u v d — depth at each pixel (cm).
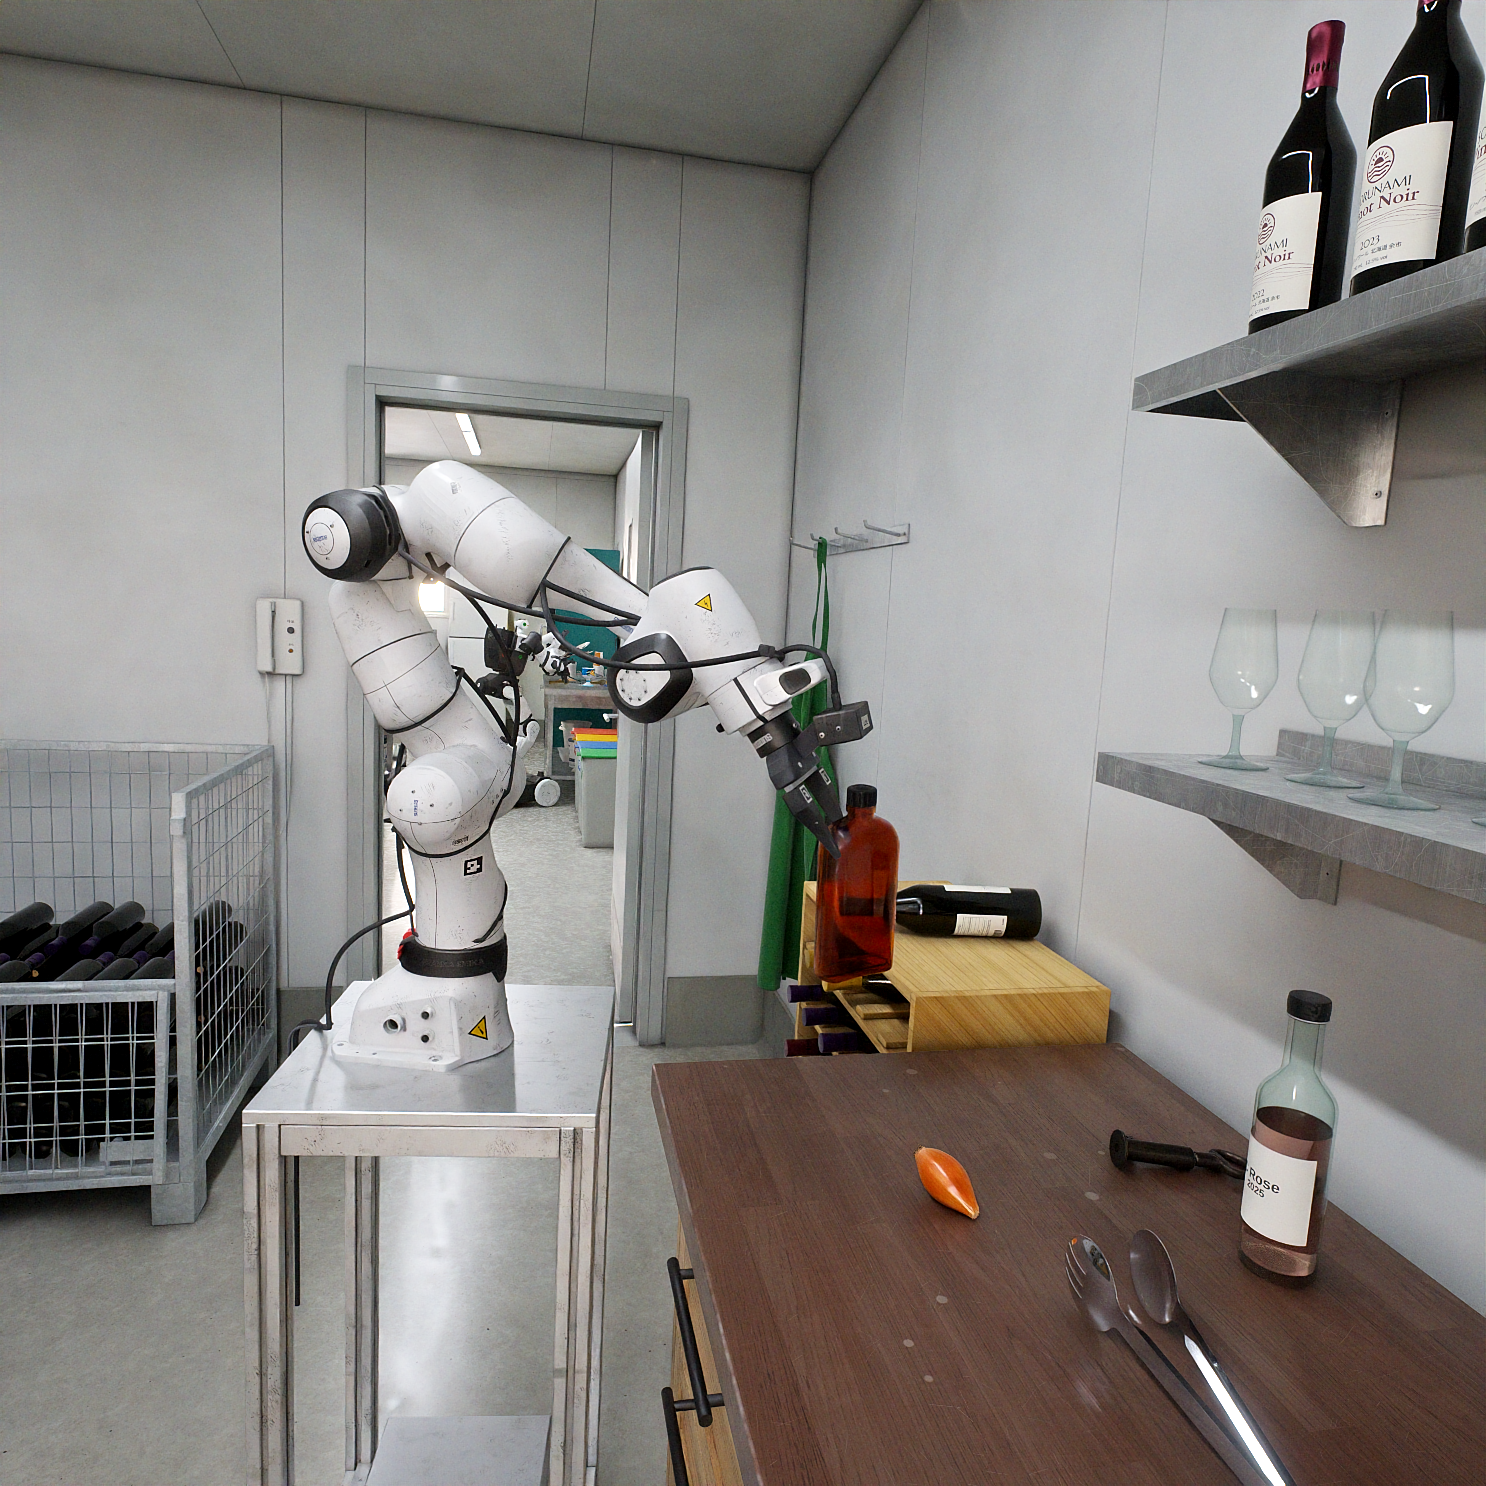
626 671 105.2
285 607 296.8
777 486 325.5
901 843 225.0
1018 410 175.0
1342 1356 77.3
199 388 287.0
